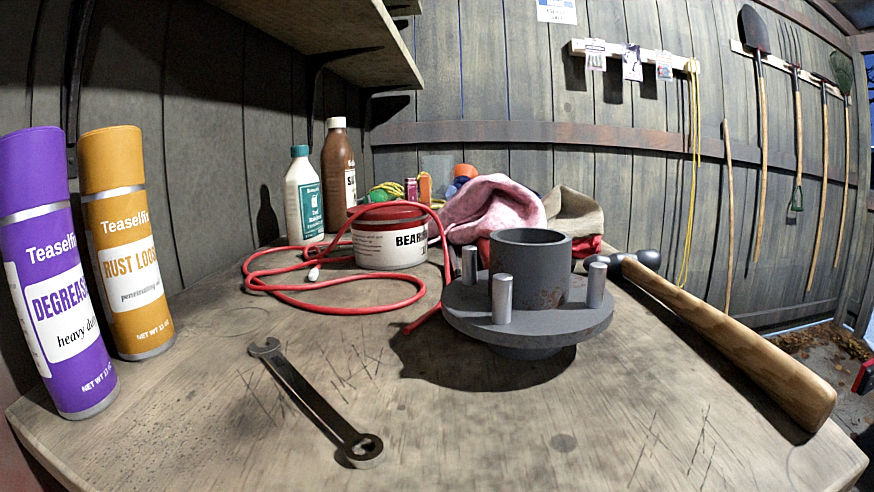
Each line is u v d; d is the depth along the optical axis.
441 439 0.171
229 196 0.504
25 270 0.102
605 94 1.348
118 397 0.166
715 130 1.339
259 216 0.603
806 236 1.429
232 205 0.514
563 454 0.153
